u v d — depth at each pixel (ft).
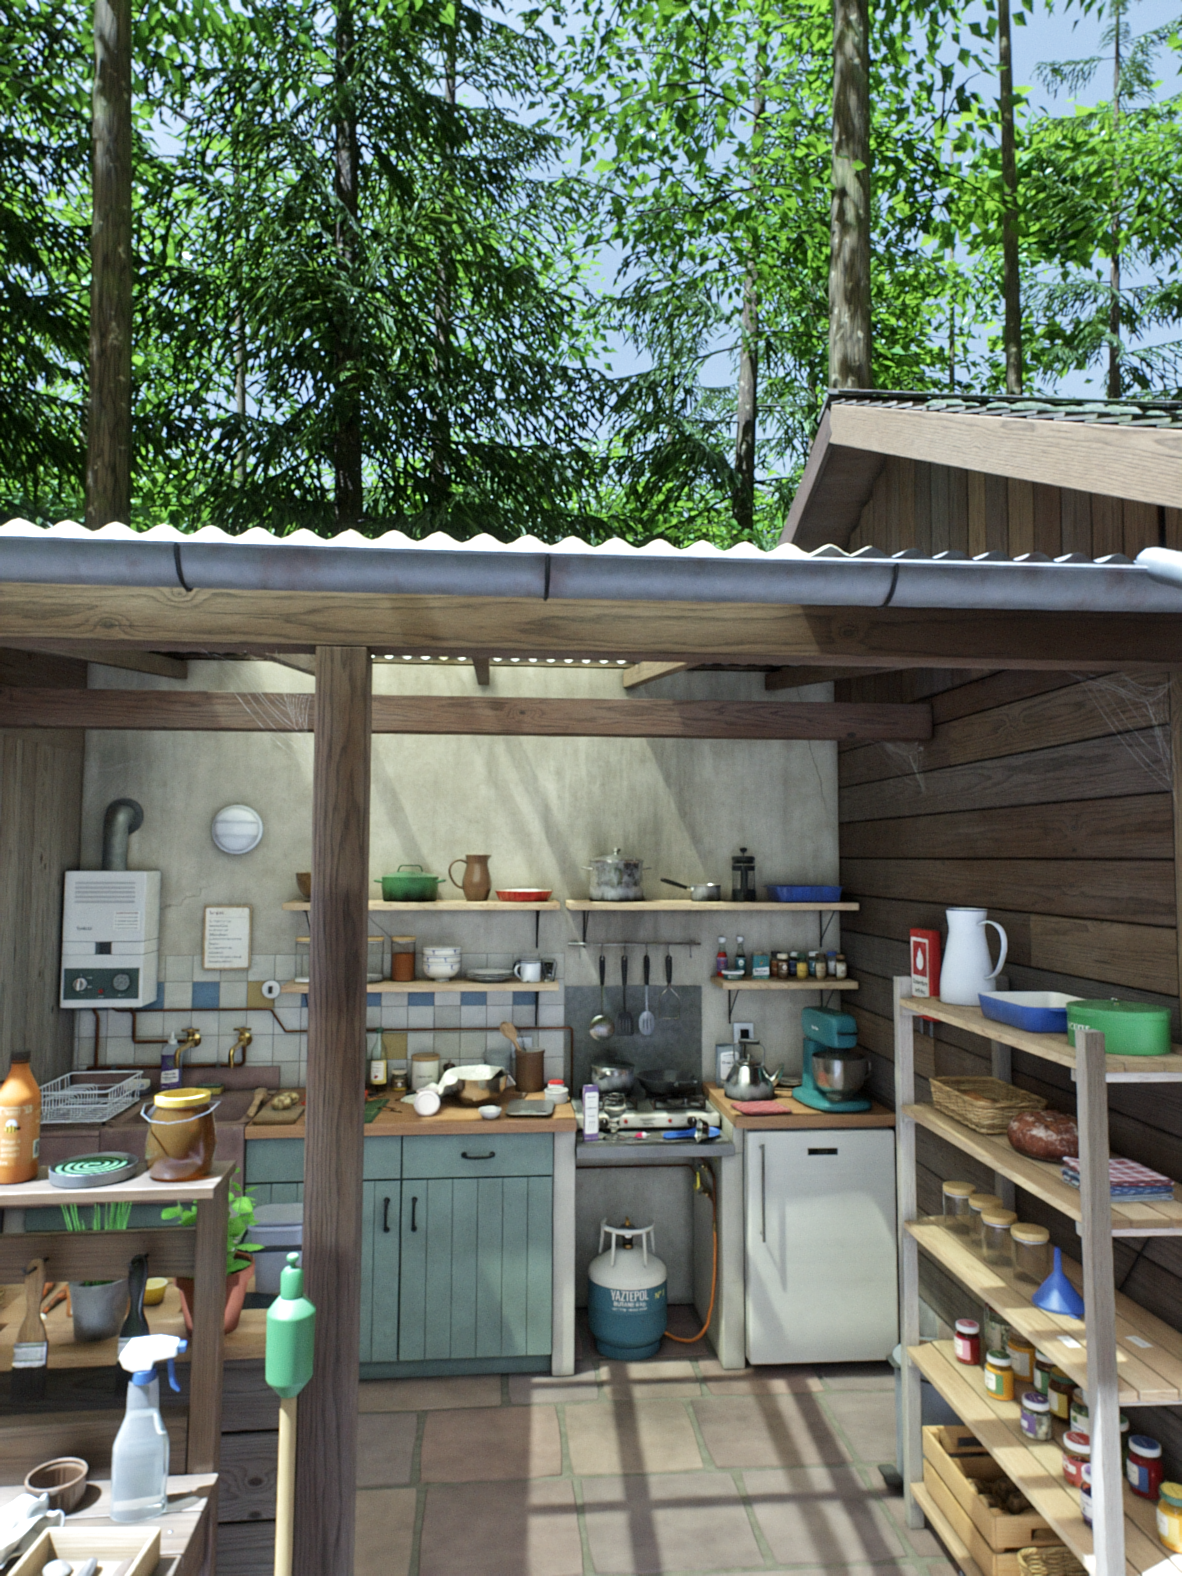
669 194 33.857
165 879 14.224
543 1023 14.560
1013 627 7.234
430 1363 12.469
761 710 11.753
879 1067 13.481
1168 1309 7.809
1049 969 9.439
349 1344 6.545
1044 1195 7.424
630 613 6.998
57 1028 13.458
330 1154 6.605
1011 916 10.121
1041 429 7.935
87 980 13.445
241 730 11.397
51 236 34.561
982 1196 9.383
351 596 6.837
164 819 14.272
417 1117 12.616
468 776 14.680
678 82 27.734
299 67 40.234
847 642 7.121
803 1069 13.840
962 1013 9.073
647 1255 13.268
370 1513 9.912
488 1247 12.414
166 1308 7.321
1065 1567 8.141
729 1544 9.489
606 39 39.860
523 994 14.561
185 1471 5.962
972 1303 10.904
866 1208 12.724
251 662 14.509
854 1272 12.662
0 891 11.865
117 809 13.891
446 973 13.886
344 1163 6.609
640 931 14.762
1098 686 8.723
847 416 12.257
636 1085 14.605
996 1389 8.880
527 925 14.624
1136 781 8.204
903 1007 9.957
